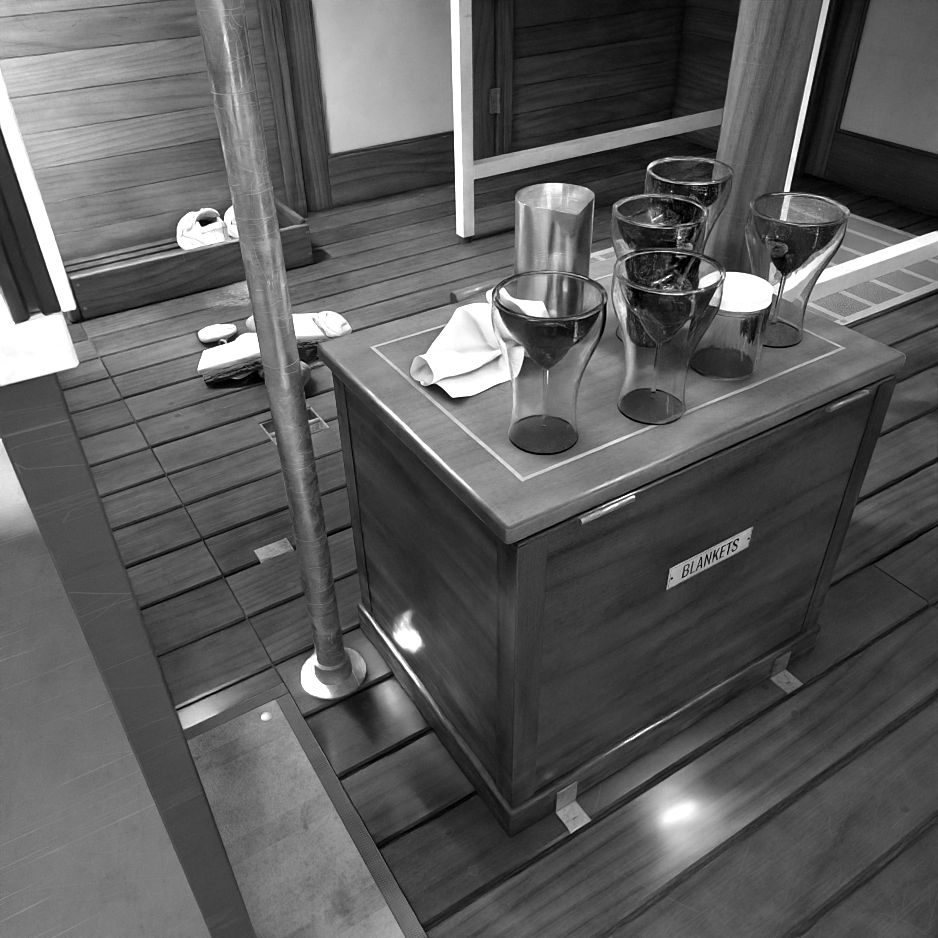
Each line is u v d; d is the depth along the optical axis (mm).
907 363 1843
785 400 854
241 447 1638
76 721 854
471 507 750
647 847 970
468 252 2395
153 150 2321
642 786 1035
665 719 1051
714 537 898
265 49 2338
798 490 947
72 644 938
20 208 326
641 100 3135
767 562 996
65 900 708
